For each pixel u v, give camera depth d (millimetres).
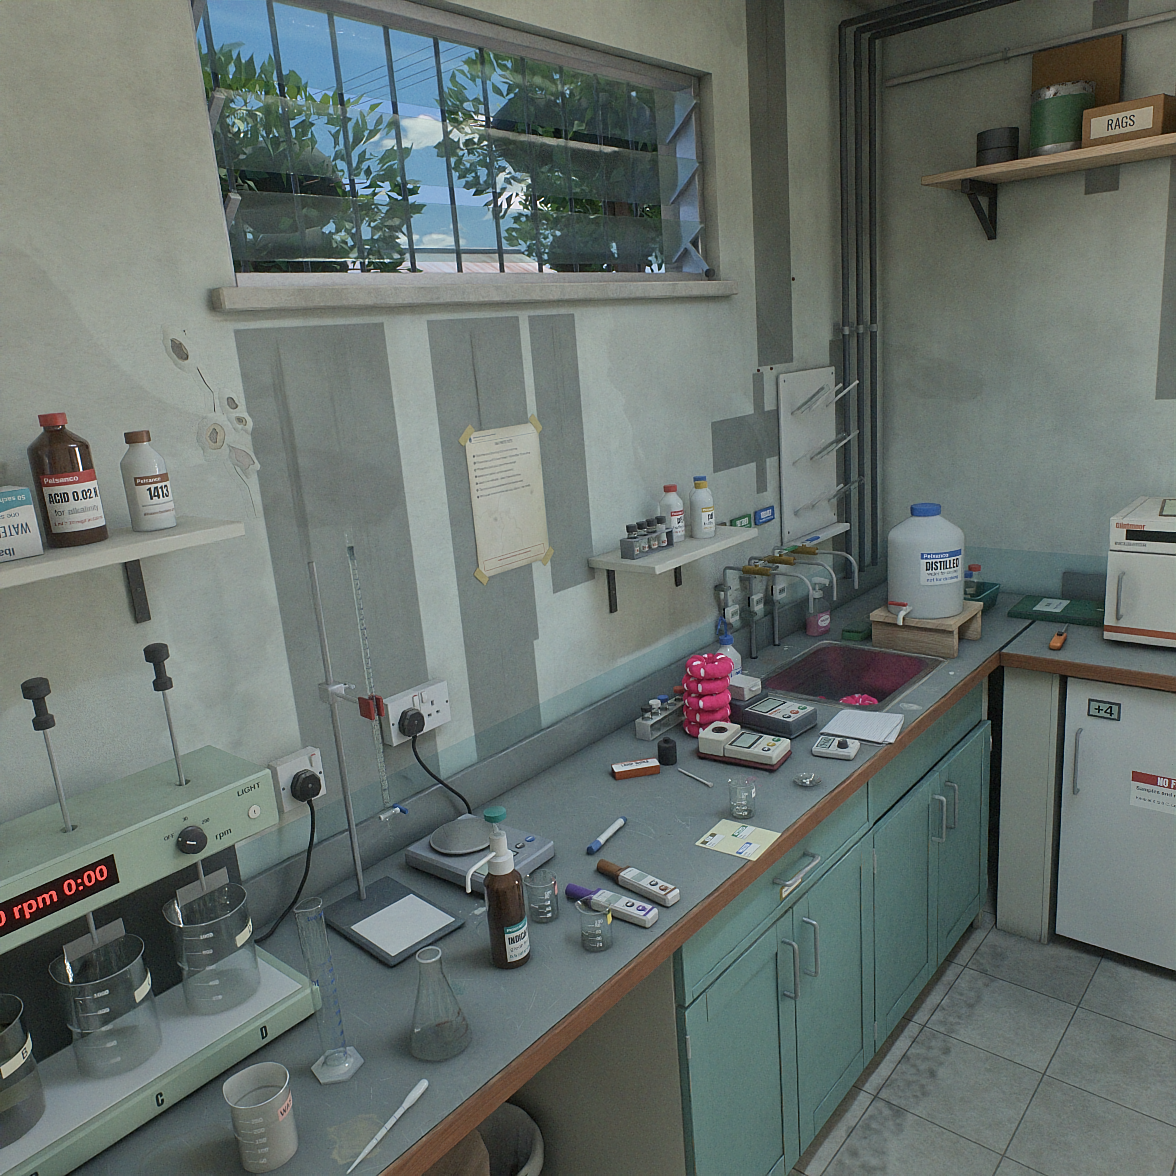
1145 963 2733
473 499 1944
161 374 1442
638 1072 1757
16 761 1344
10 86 1254
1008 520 3184
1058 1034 2493
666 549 2262
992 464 3174
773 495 2856
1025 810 2790
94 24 1323
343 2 1657
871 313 3151
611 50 2153
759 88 2578
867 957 2232
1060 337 2953
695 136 2451
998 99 2907
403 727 1809
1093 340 2897
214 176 1472
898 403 3329
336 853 1755
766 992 1871
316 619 1558
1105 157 2590
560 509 2148
